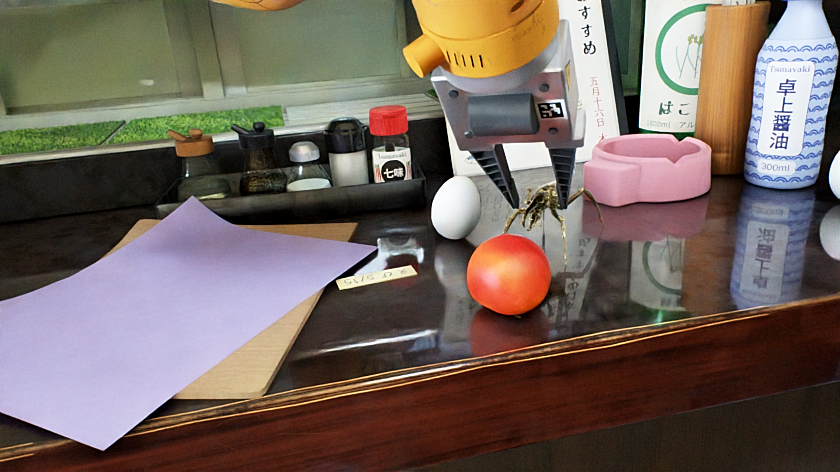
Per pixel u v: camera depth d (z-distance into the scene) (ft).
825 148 2.503
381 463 1.280
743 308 1.380
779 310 1.380
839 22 3.261
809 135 2.010
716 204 1.998
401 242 1.879
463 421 1.291
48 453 1.114
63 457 1.123
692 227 1.833
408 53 1.147
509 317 1.410
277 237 1.950
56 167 2.294
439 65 1.176
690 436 2.426
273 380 1.241
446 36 1.101
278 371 1.270
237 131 2.223
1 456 1.099
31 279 1.809
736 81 2.155
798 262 1.574
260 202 2.100
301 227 2.023
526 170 2.513
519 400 1.306
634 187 2.040
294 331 1.389
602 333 1.321
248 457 1.206
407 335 1.367
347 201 2.135
